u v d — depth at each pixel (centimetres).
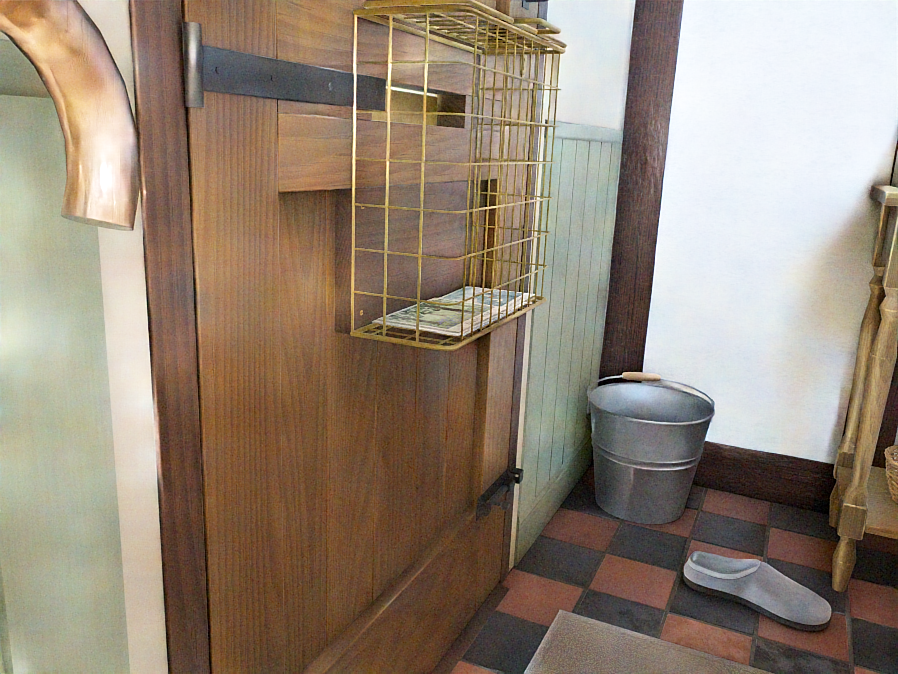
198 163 61.4
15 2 20.6
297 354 81.6
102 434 56.5
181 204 60.4
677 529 179.6
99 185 24.3
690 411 192.6
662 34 183.7
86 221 25.3
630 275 199.2
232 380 69.1
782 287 184.5
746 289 188.1
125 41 53.9
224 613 72.9
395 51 86.7
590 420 207.2
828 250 178.5
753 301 188.0
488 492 137.7
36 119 48.2
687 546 172.4
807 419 188.3
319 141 75.9
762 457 194.3
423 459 115.5
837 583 156.4
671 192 190.9
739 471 197.5
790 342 186.3
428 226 100.2
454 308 96.5
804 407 188.0
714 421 198.2
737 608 149.4
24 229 48.5
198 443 66.1
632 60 187.8
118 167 24.6
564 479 189.0
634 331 201.8
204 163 62.0
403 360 104.6
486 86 111.3
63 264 51.4
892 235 139.8
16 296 48.6
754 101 178.6
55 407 52.5
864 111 169.7
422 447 114.5
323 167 77.1
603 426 180.0
